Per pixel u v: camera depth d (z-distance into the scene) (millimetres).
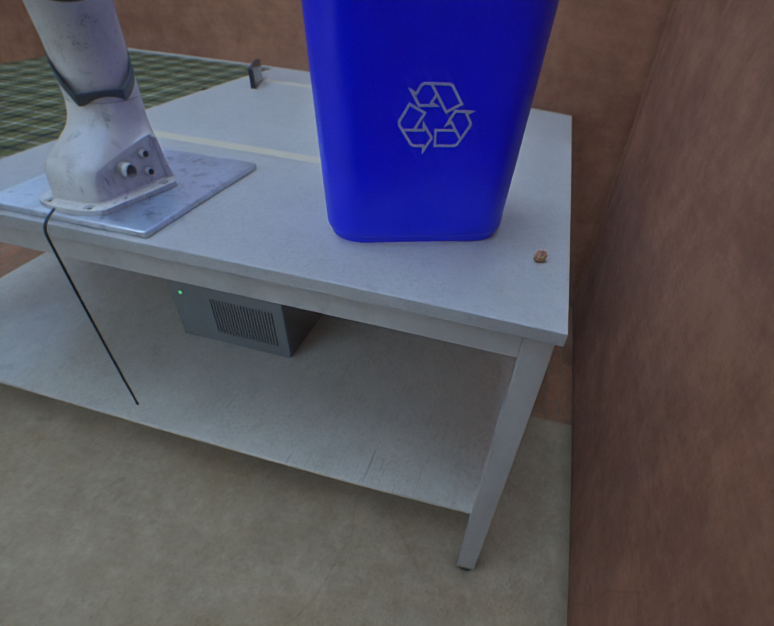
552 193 960
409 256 696
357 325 1515
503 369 1437
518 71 568
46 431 1335
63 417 1380
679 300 876
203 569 1106
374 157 610
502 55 550
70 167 647
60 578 1041
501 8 511
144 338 1356
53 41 582
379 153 607
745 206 682
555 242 789
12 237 714
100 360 1269
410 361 1416
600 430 1235
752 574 484
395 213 680
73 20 564
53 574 1045
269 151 968
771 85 667
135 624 994
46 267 1565
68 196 668
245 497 1266
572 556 1214
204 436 1125
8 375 1186
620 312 1294
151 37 1712
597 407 1320
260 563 1137
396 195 659
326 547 1190
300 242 693
